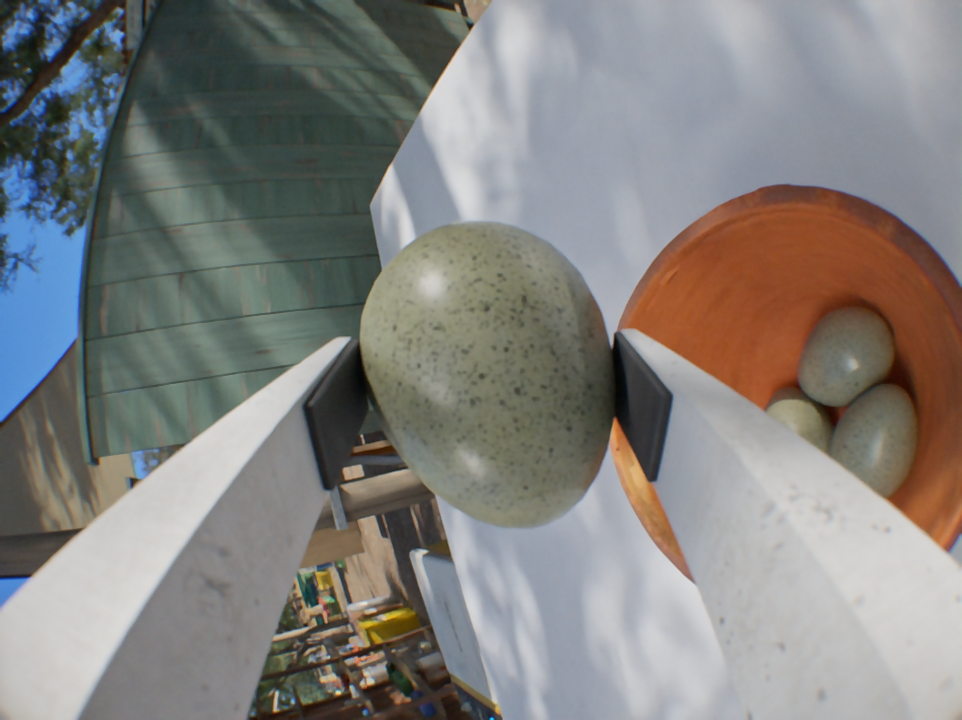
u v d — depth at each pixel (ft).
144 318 2.491
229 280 2.875
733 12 0.767
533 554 1.963
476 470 0.251
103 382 2.234
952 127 0.390
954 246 0.473
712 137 0.962
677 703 1.221
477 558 2.467
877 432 0.510
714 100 0.921
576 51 1.282
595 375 0.269
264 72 3.492
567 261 0.311
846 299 0.692
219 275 2.846
